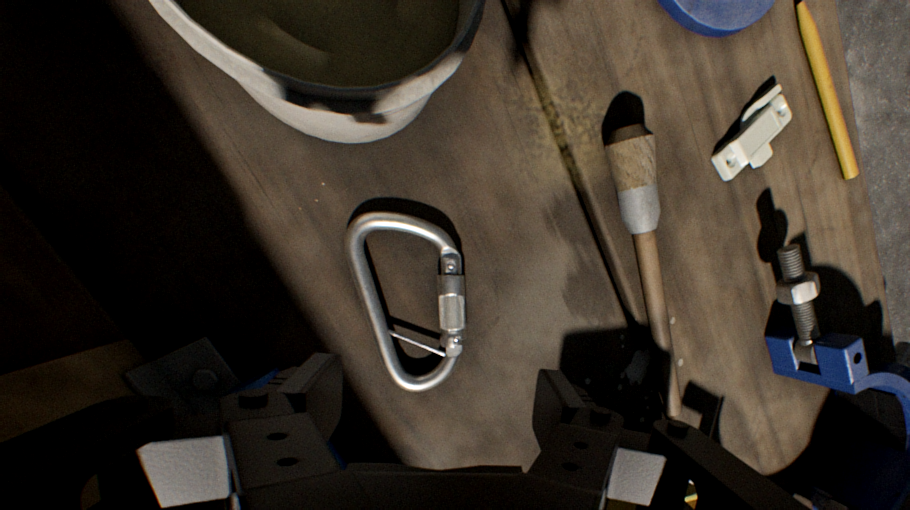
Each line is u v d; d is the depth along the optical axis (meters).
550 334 0.325
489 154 0.286
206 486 0.091
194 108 0.230
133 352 0.233
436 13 0.205
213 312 0.249
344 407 0.283
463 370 0.306
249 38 0.183
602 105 0.307
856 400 0.421
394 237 0.275
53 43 0.207
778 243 0.386
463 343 0.303
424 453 0.307
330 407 0.130
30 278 0.219
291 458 0.068
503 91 0.282
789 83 0.359
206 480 0.091
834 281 0.419
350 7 0.197
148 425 0.083
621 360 0.351
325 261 0.264
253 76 0.165
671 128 0.329
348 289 0.271
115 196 0.225
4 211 0.212
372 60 0.204
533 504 0.060
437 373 0.288
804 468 0.452
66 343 0.229
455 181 0.282
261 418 0.078
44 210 0.230
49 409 0.165
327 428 0.128
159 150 0.228
